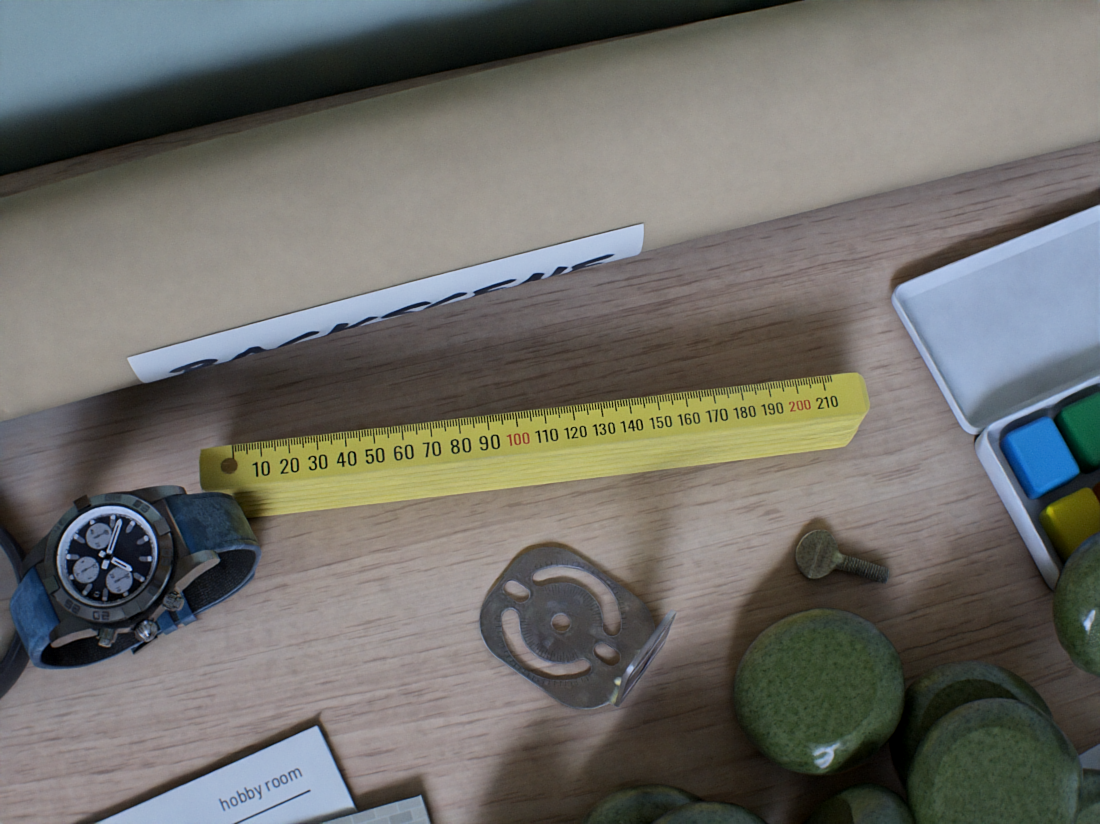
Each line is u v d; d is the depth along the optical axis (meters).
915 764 0.437
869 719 0.454
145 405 0.529
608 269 0.552
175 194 0.473
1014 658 0.493
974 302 0.545
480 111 0.486
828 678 0.461
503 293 0.547
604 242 0.504
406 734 0.483
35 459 0.520
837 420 0.497
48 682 0.488
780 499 0.516
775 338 0.541
